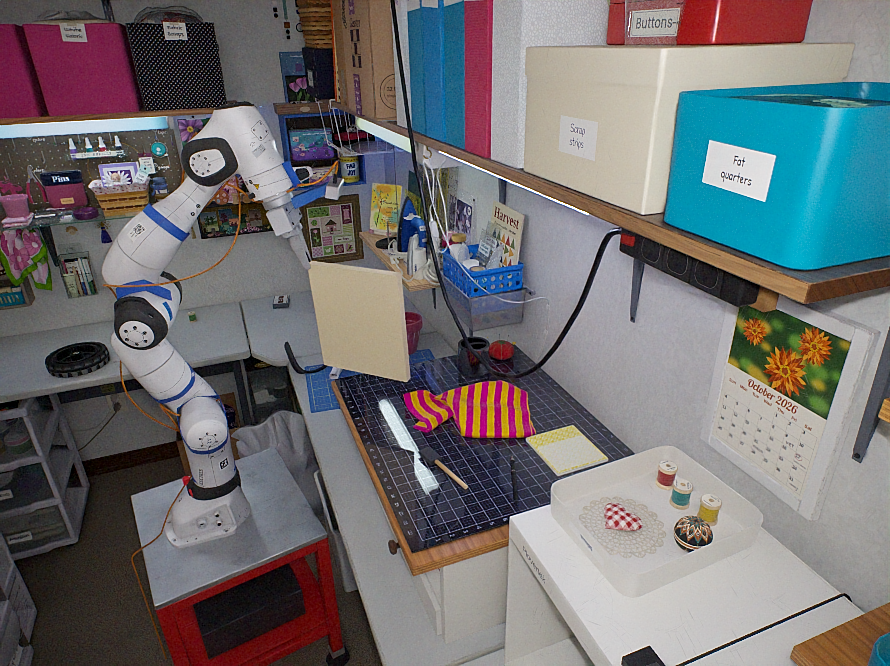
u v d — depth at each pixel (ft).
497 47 2.984
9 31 5.819
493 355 5.175
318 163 8.276
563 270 4.556
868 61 2.249
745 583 2.656
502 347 5.151
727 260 1.830
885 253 1.739
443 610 3.561
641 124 2.117
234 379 9.146
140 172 7.099
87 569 7.329
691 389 3.471
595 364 4.375
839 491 2.689
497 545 3.385
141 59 6.291
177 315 8.222
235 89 7.549
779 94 1.974
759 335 2.887
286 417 7.456
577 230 4.280
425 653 3.634
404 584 4.097
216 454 5.024
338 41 5.822
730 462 3.285
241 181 7.964
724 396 3.177
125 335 4.139
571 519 2.842
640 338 3.828
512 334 5.612
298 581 6.218
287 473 6.058
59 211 7.325
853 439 2.580
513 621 3.412
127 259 4.012
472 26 3.179
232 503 5.312
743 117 1.705
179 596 4.739
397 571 4.198
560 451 4.022
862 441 2.521
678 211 2.021
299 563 6.432
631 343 3.926
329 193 3.829
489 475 3.849
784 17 2.259
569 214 4.340
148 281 4.176
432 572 3.826
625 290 3.885
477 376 4.942
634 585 2.546
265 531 5.344
